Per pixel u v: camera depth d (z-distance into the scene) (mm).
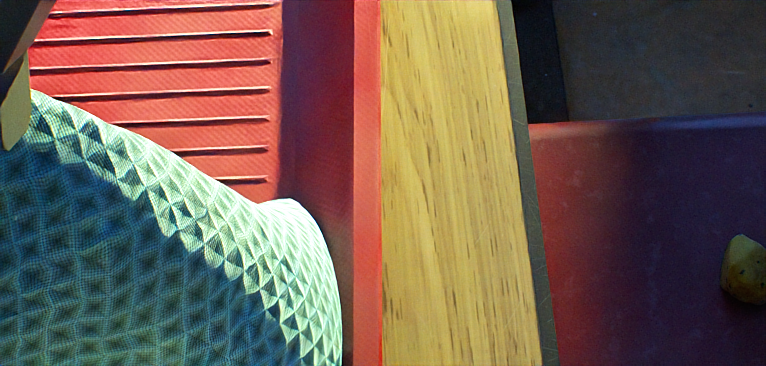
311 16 633
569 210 910
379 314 558
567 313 883
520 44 1513
